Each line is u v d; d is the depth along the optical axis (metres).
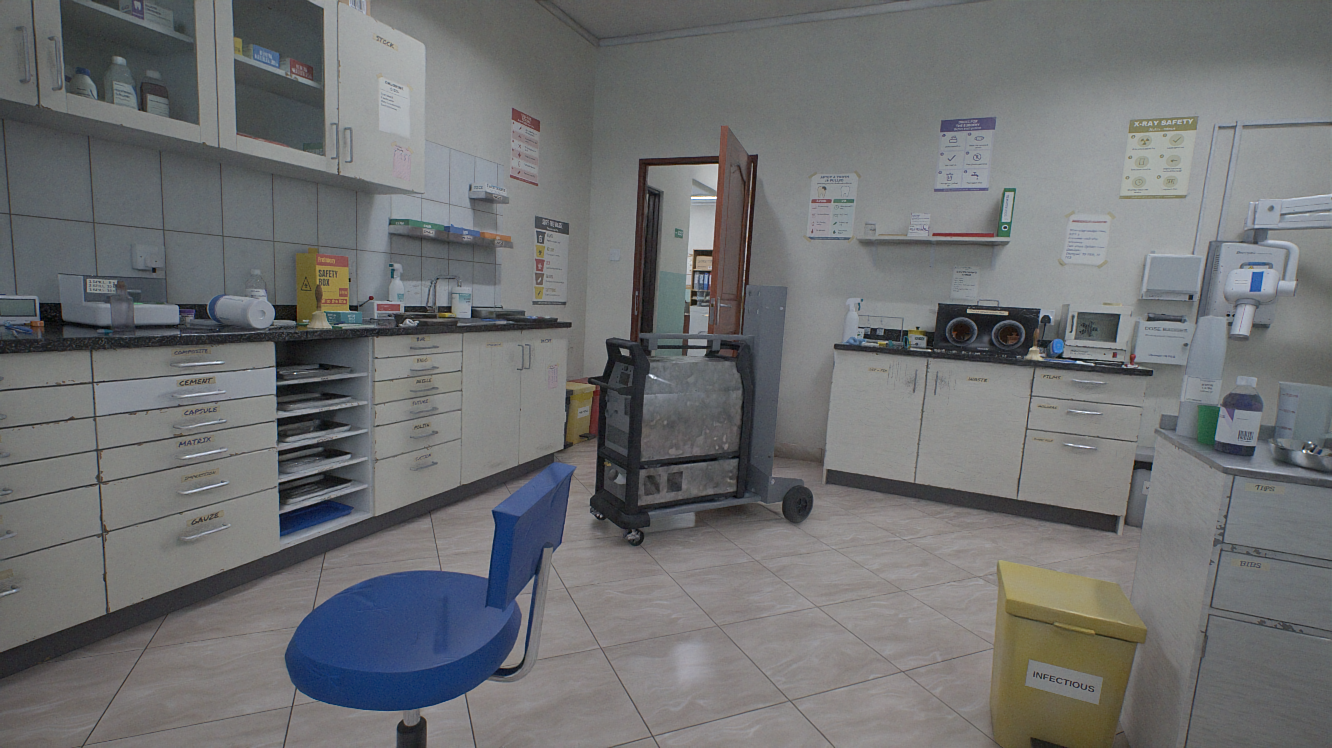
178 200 2.244
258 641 1.830
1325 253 3.125
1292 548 1.225
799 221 4.156
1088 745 1.479
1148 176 3.380
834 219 4.063
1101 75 3.422
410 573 1.208
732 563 2.558
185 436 1.878
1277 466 1.272
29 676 1.619
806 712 1.655
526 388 3.418
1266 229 2.881
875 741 1.560
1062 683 1.482
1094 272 3.522
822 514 3.215
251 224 2.486
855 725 1.615
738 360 2.883
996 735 1.576
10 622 1.556
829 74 3.991
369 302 2.897
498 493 3.249
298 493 2.381
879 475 3.592
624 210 4.669
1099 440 3.141
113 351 1.691
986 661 1.947
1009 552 2.848
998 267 3.712
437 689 0.920
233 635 1.854
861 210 3.992
